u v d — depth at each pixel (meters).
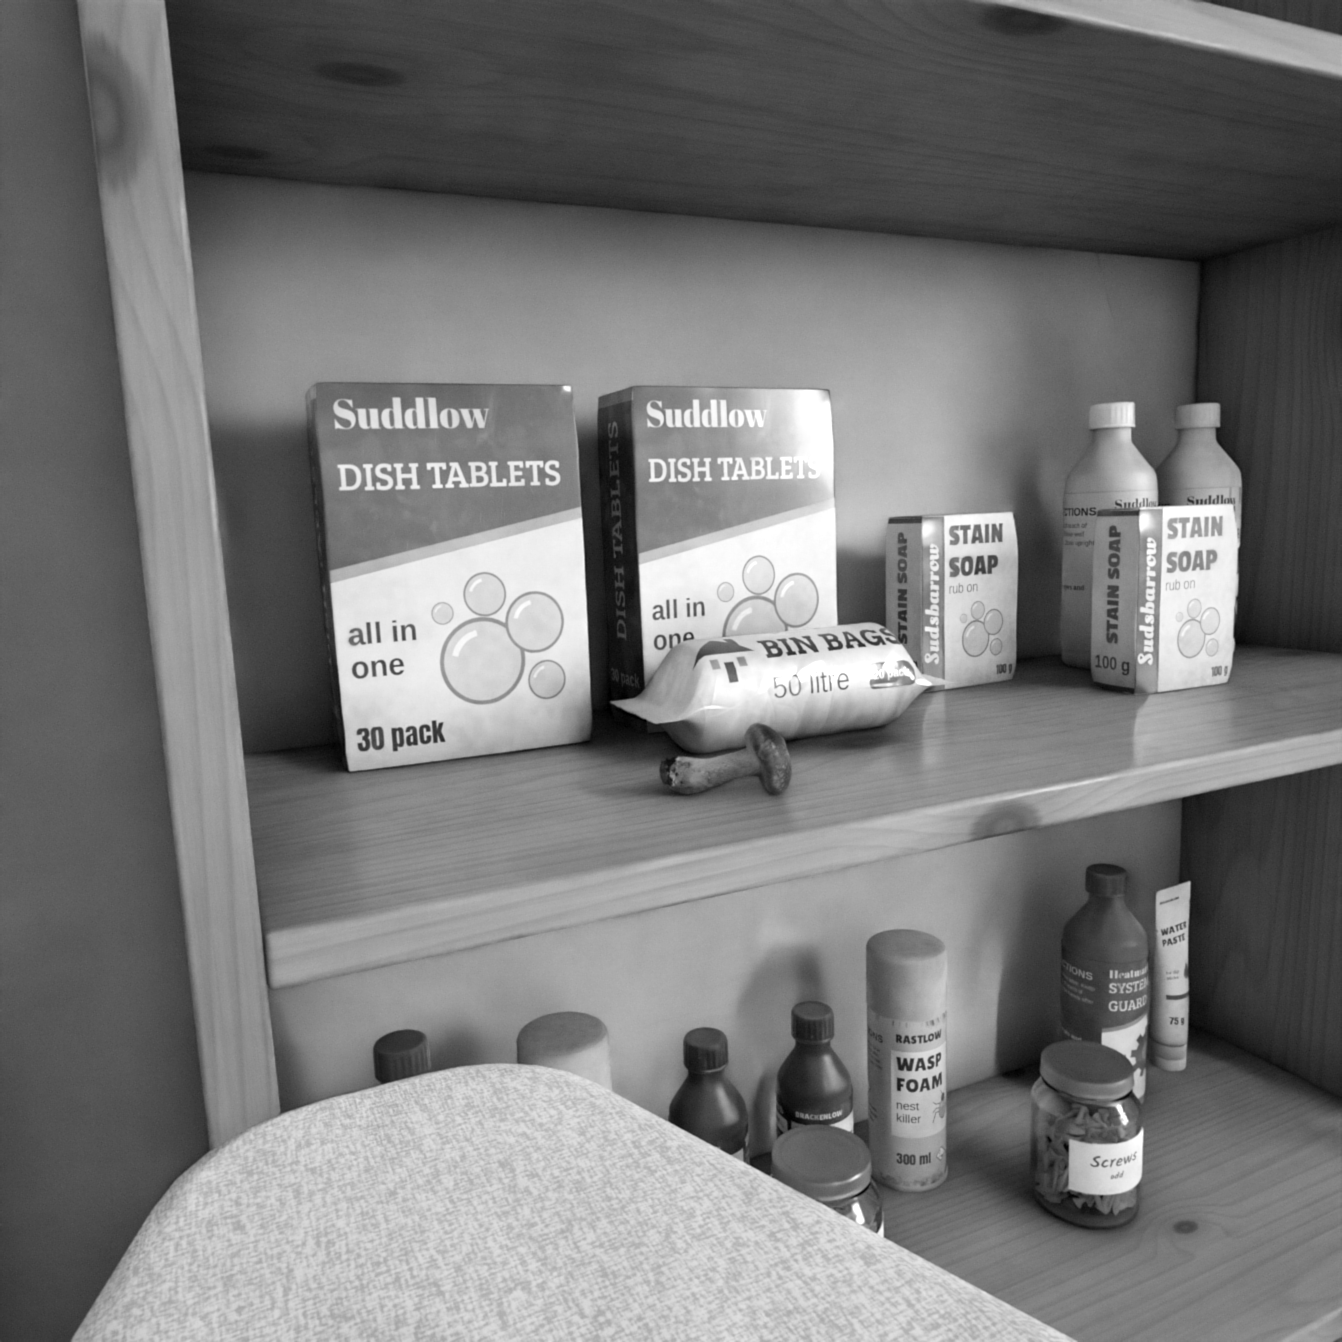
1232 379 0.863
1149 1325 0.616
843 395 0.749
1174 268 0.870
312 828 0.447
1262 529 0.852
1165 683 0.675
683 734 0.540
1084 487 0.758
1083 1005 0.818
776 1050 0.795
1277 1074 0.874
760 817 0.437
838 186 0.629
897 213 0.692
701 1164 0.207
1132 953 0.802
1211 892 0.930
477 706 0.565
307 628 0.614
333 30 0.405
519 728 0.577
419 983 0.668
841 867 0.425
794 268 0.717
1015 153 0.582
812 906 0.796
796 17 0.410
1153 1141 0.791
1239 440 0.863
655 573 0.597
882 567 0.783
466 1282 0.178
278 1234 0.192
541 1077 0.242
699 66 0.451
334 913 0.348
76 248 0.543
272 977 0.334
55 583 0.558
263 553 0.599
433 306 0.622
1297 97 0.515
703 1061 0.668
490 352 0.639
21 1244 0.589
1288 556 0.835
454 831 0.435
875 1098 0.750
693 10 0.401
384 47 0.421
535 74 0.453
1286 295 0.815
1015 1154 0.782
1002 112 0.519
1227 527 0.680
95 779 0.577
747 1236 0.186
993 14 0.414
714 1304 0.171
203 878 0.322
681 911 0.747
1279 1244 0.678
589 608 0.687
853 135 0.543
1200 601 0.677
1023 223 0.730
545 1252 0.184
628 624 0.611
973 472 0.806
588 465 0.676
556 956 0.708
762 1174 0.208
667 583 0.601
